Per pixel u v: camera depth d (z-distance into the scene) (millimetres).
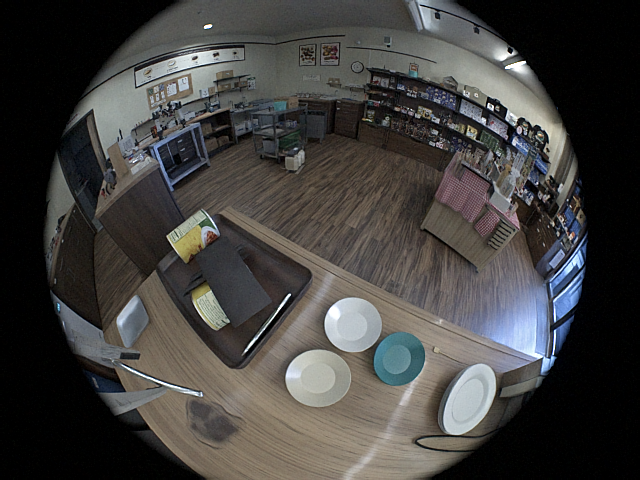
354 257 1473
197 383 188
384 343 251
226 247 258
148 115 1669
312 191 2080
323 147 3055
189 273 315
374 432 146
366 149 3112
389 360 237
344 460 105
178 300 267
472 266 1383
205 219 327
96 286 924
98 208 533
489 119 1638
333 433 151
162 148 1938
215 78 2350
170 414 117
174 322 259
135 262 877
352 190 2124
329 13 1278
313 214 1811
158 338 226
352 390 208
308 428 159
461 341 240
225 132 3129
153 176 829
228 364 199
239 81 2676
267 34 2276
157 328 240
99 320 669
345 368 223
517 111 1082
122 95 928
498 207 929
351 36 2012
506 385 104
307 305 315
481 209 1059
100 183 2366
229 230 401
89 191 1634
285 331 280
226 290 220
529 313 836
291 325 288
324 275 359
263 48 2622
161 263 307
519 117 1123
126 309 235
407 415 159
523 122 1069
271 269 336
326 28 2027
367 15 1171
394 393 196
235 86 2785
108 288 979
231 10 769
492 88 1216
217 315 214
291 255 390
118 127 1232
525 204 1748
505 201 853
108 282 1026
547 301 791
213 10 592
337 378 219
